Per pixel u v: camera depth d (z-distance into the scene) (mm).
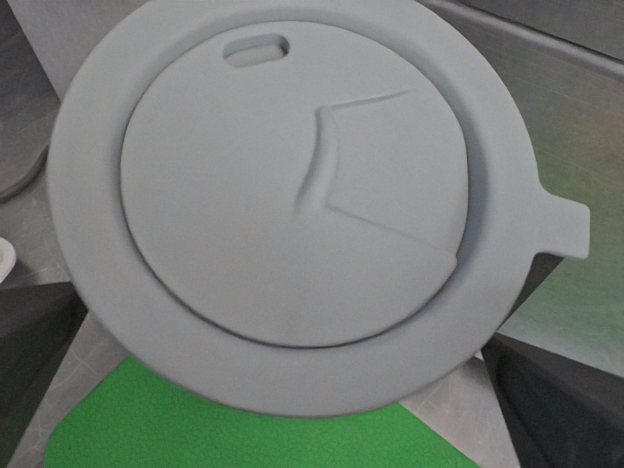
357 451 284
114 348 319
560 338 238
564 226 86
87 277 73
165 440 286
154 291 74
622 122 143
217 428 290
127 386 302
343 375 73
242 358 72
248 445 285
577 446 68
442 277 84
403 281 83
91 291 72
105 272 73
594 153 155
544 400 77
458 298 79
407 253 84
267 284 80
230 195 84
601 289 198
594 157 156
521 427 82
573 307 216
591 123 148
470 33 149
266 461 281
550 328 236
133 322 72
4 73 455
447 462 282
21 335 67
